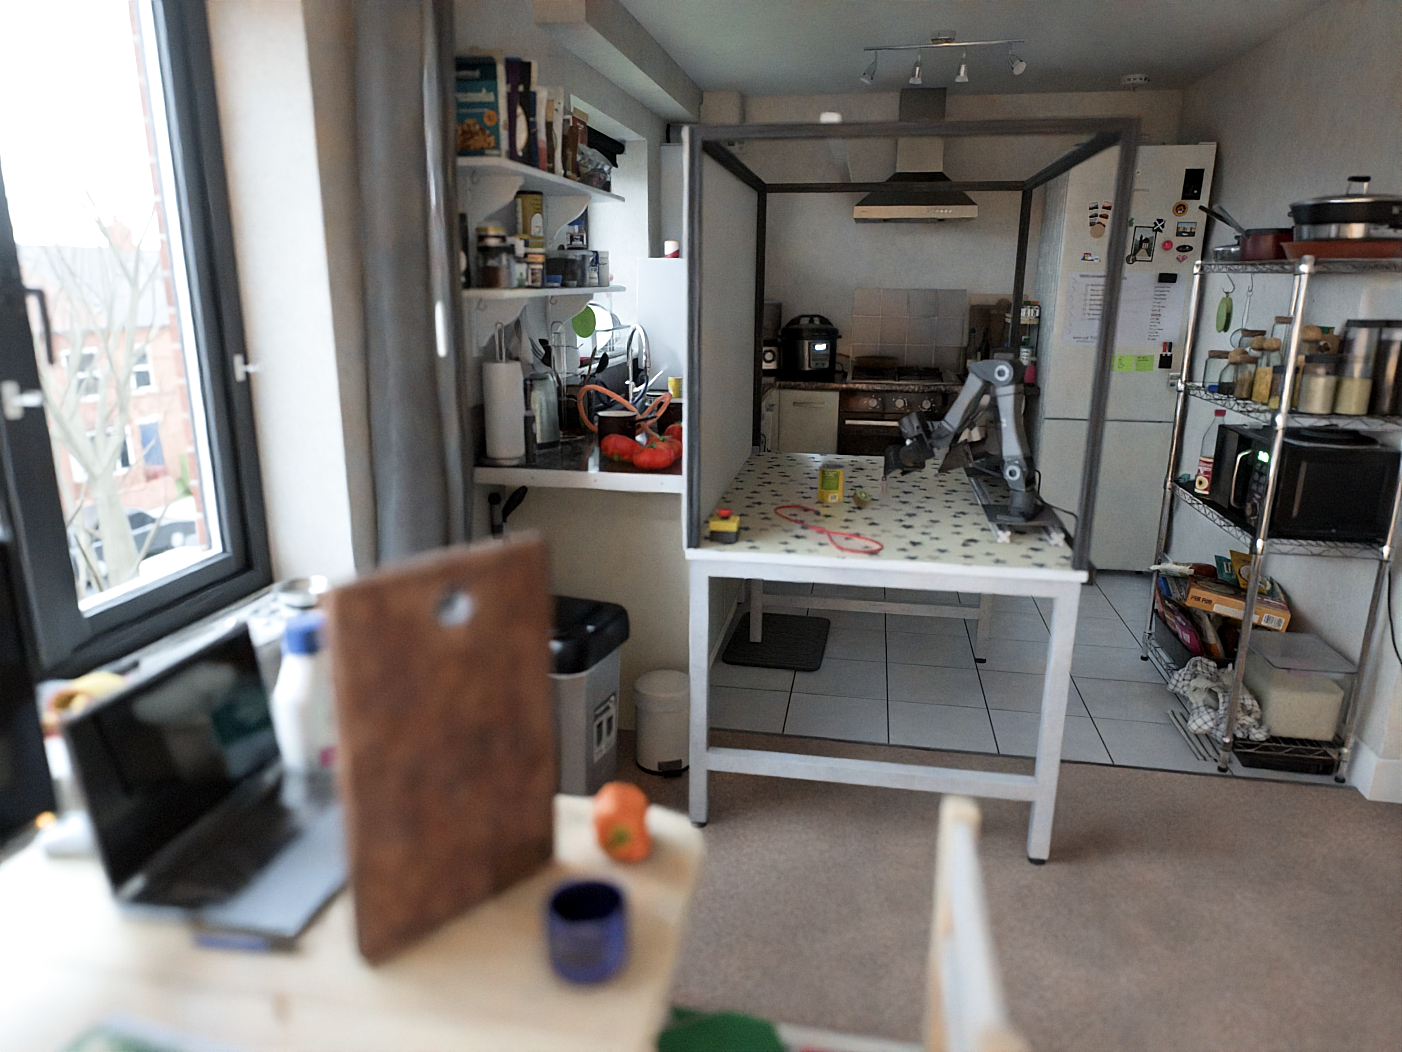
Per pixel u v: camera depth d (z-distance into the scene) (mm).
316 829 1155
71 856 1118
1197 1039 1812
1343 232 2462
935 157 4740
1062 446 4494
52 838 1110
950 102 4889
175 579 1826
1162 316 4269
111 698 1032
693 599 2330
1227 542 3814
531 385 2695
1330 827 2518
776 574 2274
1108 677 3459
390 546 2107
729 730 3030
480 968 941
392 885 934
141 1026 860
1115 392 4389
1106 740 2986
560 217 3101
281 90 1820
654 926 1004
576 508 2869
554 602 2363
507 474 2572
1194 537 4197
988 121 1933
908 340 5222
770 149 5108
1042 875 2307
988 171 4939
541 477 2556
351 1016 879
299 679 1325
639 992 911
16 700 948
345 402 1991
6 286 1414
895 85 4629
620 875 1090
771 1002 1897
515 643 1000
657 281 4211
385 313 2006
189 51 1776
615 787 1141
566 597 2399
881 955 2031
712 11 3360
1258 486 2672
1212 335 4109
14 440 1446
